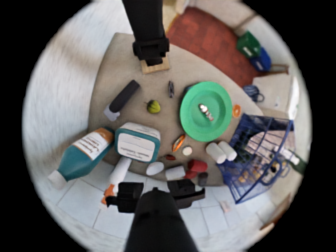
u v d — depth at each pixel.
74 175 0.113
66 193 0.136
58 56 0.071
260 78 0.890
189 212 0.286
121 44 0.218
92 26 0.100
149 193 0.096
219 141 0.371
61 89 0.127
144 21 0.068
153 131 0.302
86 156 0.156
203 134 0.324
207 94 0.296
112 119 0.276
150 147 0.261
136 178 0.382
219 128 0.320
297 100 0.381
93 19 0.084
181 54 0.249
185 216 0.263
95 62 0.209
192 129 0.314
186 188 0.120
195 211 0.296
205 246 0.133
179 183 0.133
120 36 0.204
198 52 0.955
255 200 0.385
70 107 0.184
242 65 1.000
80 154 0.146
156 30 0.089
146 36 0.098
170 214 0.055
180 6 0.542
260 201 0.368
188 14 0.695
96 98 0.277
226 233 0.178
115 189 0.212
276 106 0.615
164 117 0.321
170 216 0.054
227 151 0.301
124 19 0.177
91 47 0.153
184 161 0.392
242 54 0.925
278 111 0.600
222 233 0.182
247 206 0.331
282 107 0.524
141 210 0.061
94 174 0.281
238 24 0.577
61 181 0.079
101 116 0.302
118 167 0.264
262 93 0.862
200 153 0.384
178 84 0.285
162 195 0.091
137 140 0.251
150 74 0.268
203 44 0.907
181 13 0.679
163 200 0.078
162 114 0.317
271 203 0.325
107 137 0.264
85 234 0.073
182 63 0.261
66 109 0.169
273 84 0.648
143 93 0.288
